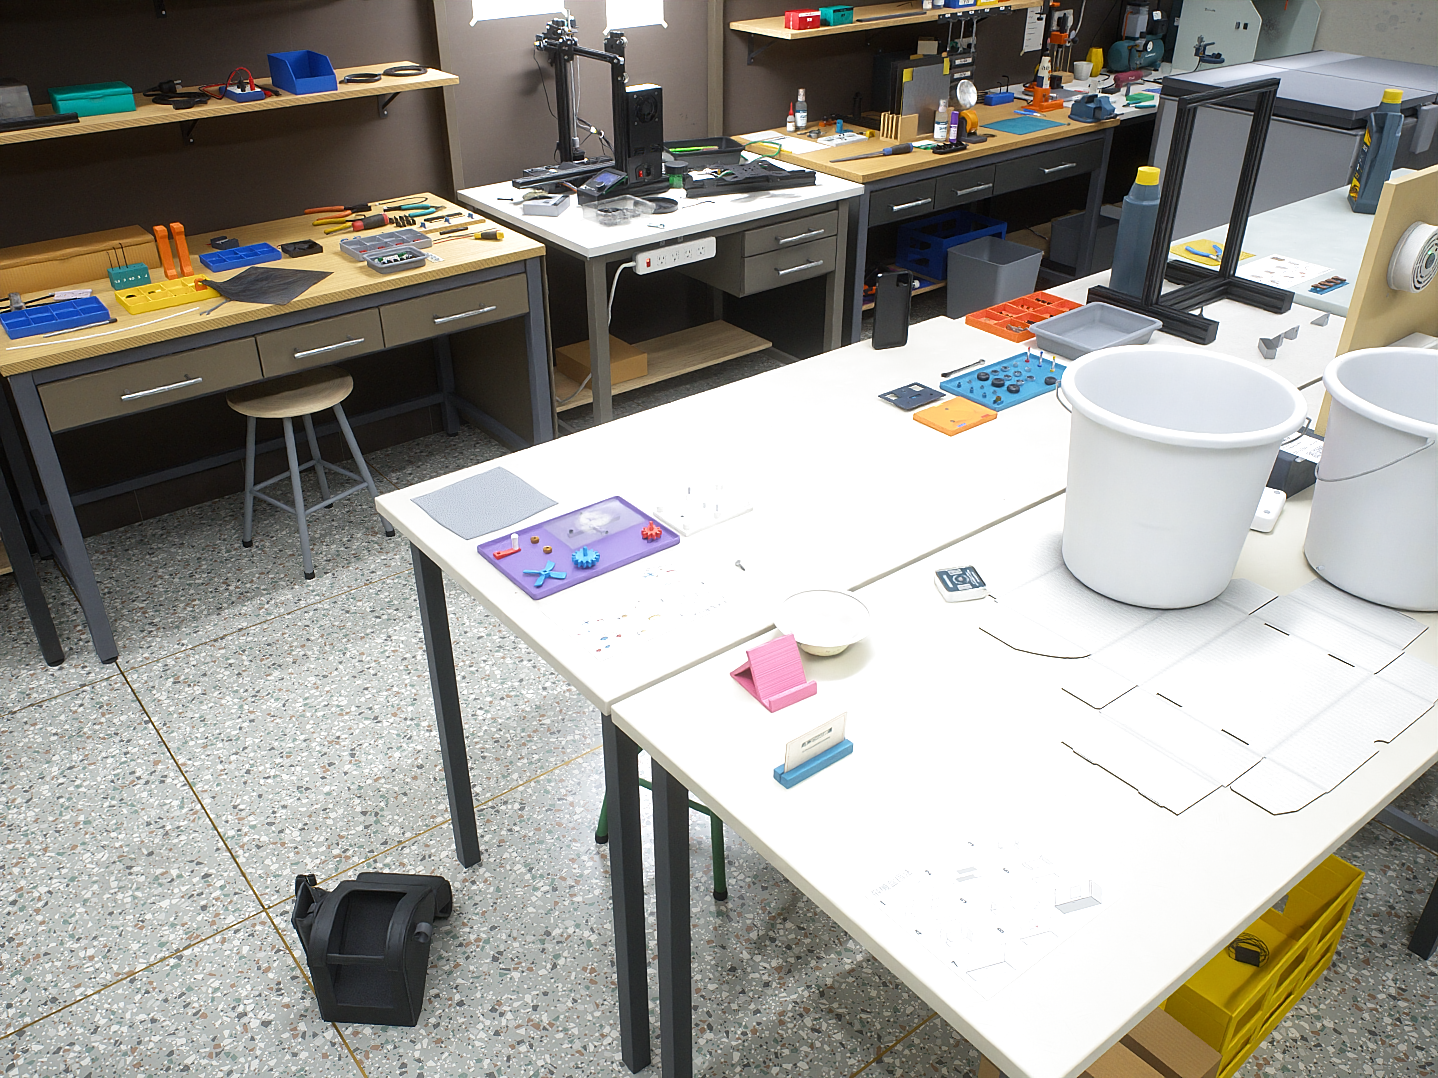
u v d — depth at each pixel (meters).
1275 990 2.021
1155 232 2.481
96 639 2.785
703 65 3.947
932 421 2.101
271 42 3.105
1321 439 1.892
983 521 1.826
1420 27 4.842
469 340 3.618
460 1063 1.918
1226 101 3.912
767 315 4.250
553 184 3.479
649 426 2.116
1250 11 4.858
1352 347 1.944
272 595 3.078
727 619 1.606
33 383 2.480
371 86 3.023
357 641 2.904
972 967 1.118
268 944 2.123
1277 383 1.582
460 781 2.171
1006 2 4.334
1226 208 4.021
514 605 1.637
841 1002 2.014
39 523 3.087
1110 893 1.194
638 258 3.182
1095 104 4.247
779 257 3.517
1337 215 3.211
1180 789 1.318
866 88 4.424
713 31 3.872
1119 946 1.139
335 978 2.028
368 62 3.277
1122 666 1.509
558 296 3.963
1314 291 2.694
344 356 2.880
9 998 2.028
